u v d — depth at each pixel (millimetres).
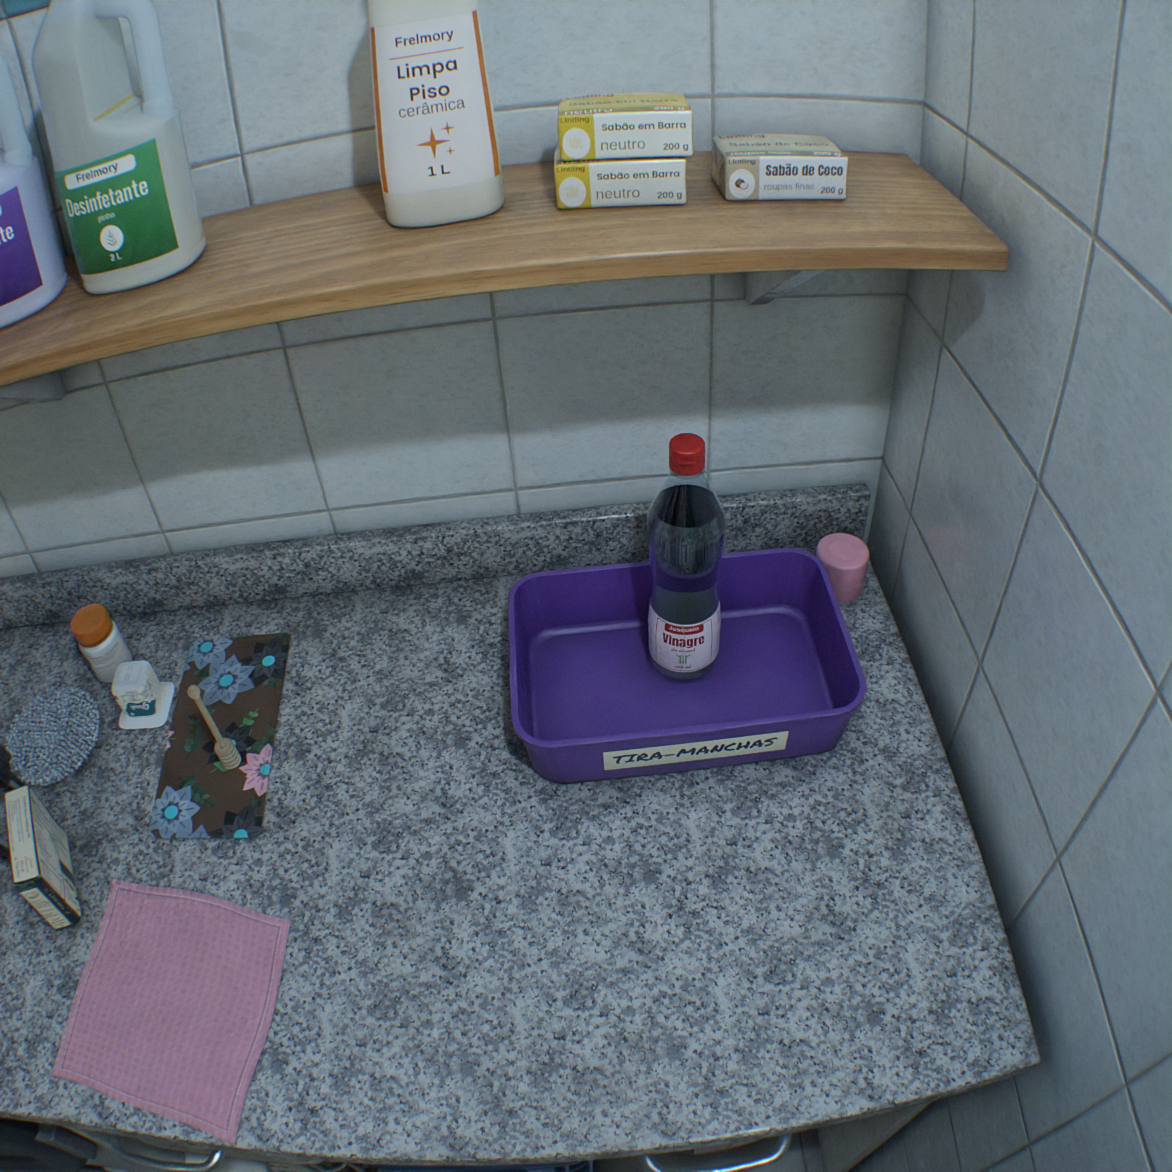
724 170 622
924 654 908
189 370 821
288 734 877
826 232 595
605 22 641
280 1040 650
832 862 755
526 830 794
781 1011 662
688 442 745
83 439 854
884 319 860
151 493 915
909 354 857
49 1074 598
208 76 622
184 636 977
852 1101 600
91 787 829
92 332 569
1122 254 463
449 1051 648
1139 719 511
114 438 860
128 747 866
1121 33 388
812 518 1003
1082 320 530
